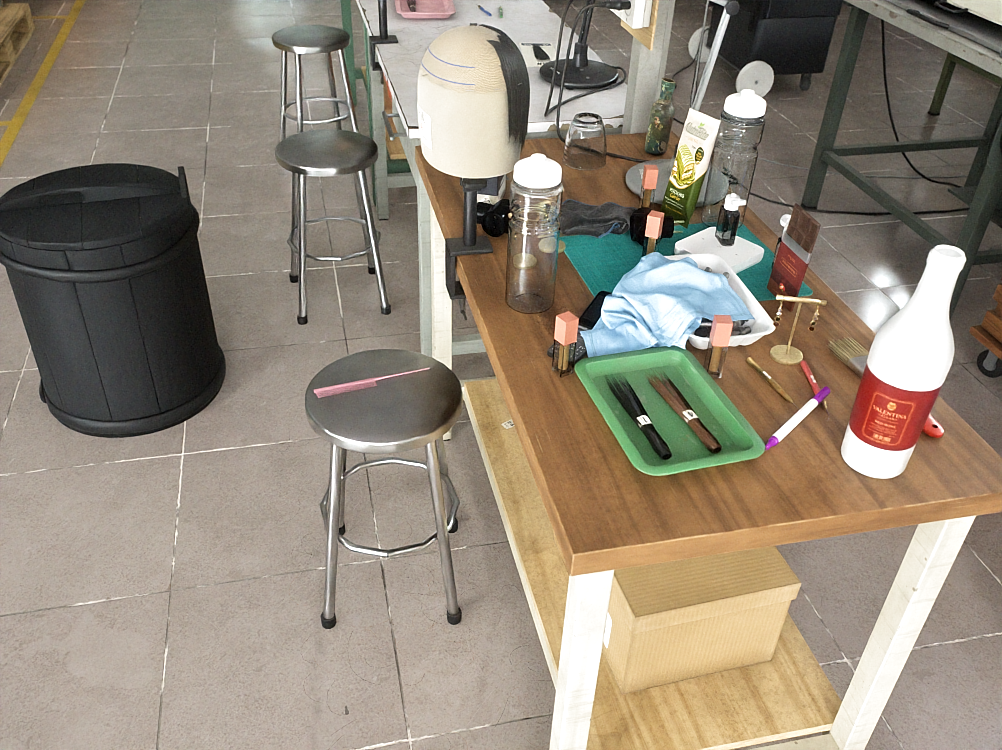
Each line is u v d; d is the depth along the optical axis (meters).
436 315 2.008
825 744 1.429
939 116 4.207
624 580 1.402
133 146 3.635
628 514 1.007
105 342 2.046
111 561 1.892
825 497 1.040
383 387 1.610
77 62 4.428
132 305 2.022
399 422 1.532
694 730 1.420
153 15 5.123
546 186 1.218
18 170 3.415
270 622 1.778
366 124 3.914
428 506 2.050
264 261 2.926
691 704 1.457
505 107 1.279
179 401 2.224
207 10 5.246
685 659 1.456
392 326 2.643
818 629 1.808
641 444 1.098
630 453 1.060
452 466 2.161
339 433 1.511
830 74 4.665
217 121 3.883
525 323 1.316
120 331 2.042
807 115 4.172
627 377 1.209
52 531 1.954
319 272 2.881
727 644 1.464
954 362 2.585
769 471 1.072
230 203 3.255
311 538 1.960
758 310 1.295
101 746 1.560
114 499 2.037
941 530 1.132
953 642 1.796
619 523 0.995
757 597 1.401
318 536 1.965
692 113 1.530
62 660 1.696
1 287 2.744
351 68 3.983
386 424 1.527
